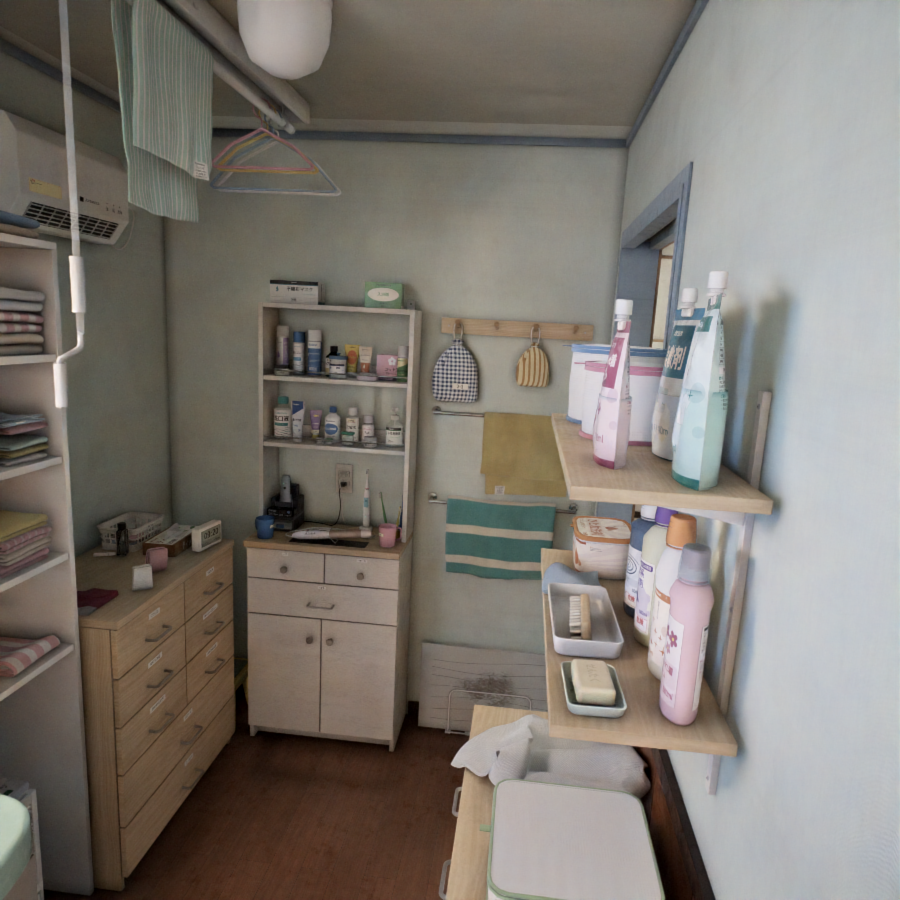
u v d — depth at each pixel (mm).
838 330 740
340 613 2817
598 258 2759
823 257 792
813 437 785
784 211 928
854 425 690
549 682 1059
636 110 2308
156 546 2527
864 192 704
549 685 1050
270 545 2782
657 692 1046
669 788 1260
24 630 1988
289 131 2397
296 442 2877
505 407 2910
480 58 1931
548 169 2716
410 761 2879
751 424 1001
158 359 2949
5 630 1995
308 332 2855
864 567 650
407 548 2926
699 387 878
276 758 2853
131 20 1494
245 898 2162
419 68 2031
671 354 1100
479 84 2139
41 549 1855
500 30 1742
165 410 3036
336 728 2919
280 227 2868
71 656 1988
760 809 864
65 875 2137
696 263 1412
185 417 3069
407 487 2826
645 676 1093
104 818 2118
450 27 1740
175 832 2420
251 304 2942
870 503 647
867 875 607
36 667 1838
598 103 2257
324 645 2852
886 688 598
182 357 3019
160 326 2946
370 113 2498
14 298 1681
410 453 2828
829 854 679
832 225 774
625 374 978
